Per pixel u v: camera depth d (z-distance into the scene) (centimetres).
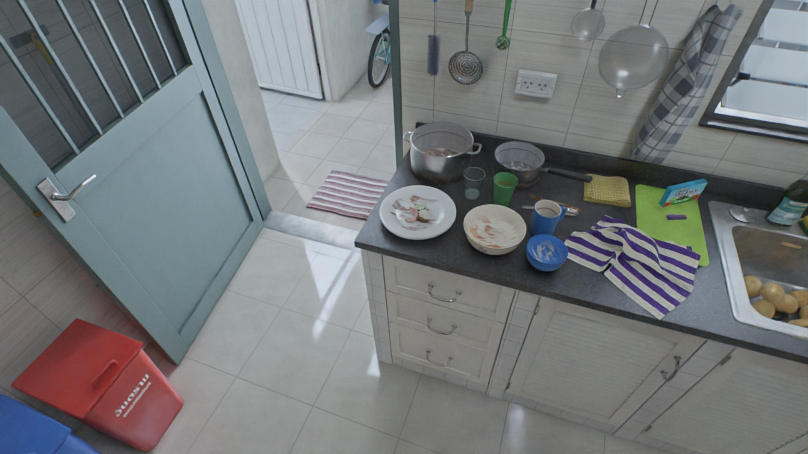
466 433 170.9
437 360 175.6
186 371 192.1
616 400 149.8
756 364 113.8
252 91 254.9
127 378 145.8
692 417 140.5
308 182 287.5
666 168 142.2
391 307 156.9
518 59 136.0
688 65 108.8
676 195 135.3
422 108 161.2
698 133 132.2
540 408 173.8
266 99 371.1
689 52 108.3
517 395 172.7
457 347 160.8
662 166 142.8
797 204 123.8
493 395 178.8
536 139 153.7
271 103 365.8
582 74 132.3
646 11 114.6
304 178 290.7
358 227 255.9
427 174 146.9
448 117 160.0
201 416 177.6
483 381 172.9
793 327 105.6
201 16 180.9
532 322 133.5
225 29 222.4
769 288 126.5
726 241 127.0
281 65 355.7
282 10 318.5
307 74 350.9
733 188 138.6
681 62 112.1
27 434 126.5
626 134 140.7
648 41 119.5
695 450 154.3
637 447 165.3
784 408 121.3
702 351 116.0
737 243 136.5
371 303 159.9
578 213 137.4
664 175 144.1
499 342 148.3
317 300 218.8
